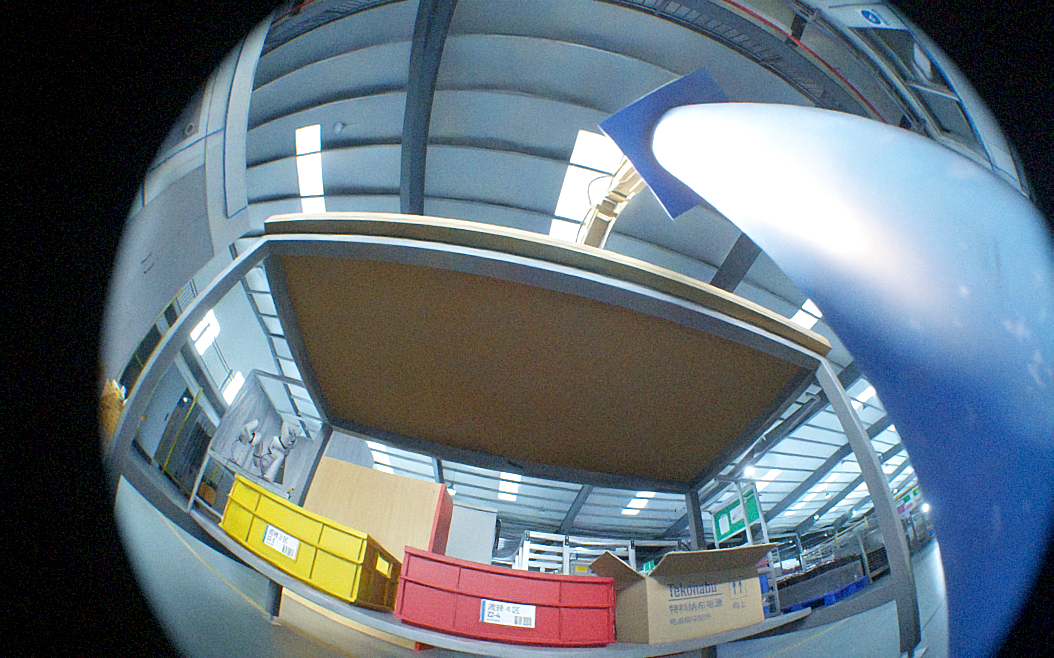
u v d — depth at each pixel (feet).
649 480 3.827
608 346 2.339
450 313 2.104
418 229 1.623
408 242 1.599
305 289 1.806
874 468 1.508
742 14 3.446
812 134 0.314
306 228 1.440
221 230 3.937
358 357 2.379
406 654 2.888
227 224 4.121
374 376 2.557
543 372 2.534
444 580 1.503
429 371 2.519
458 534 7.533
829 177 0.291
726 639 1.395
